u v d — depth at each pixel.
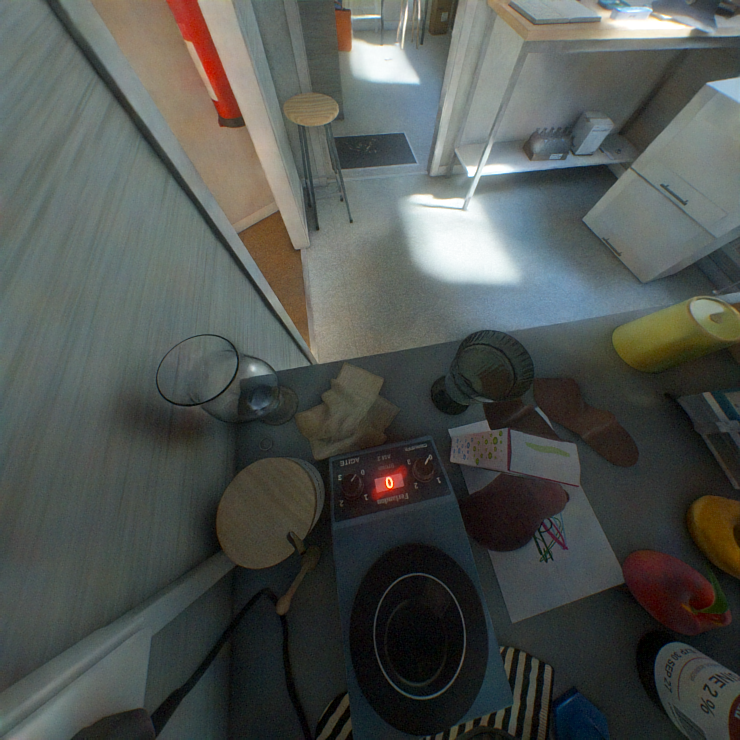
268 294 0.581
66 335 0.164
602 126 1.701
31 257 0.153
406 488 0.273
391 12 3.160
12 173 0.151
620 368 0.411
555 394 0.382
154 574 0.195
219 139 1.312
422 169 2.093
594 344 0.428
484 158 1.560
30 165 0.161
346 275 1.608
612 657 0.270
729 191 1.235
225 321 0.378
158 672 0.185
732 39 1.255
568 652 0.271
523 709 0.251
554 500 0.267
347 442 0.318
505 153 1.844
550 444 0.200
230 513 0.232
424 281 1.613
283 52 1.294
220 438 0.313
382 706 0.189
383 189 1.968
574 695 0.252
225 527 0.228
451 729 0.244
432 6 3.116
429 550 0.229
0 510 0.123
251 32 1.012
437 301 1.553
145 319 0.230
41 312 0.153
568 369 0.407
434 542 0.246
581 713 0.247
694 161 1.309
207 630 0.238
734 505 0.304
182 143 1.218
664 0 1.251
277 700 0.248
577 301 1.596
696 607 0.246
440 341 1.441
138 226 0.242
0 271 0.138
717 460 0.351
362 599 0.214
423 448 0.308
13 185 0.151
